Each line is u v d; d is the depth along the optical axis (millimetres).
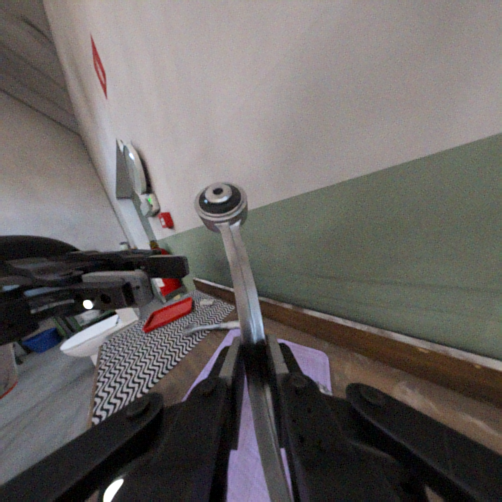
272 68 228
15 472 738
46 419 978
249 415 222
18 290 52
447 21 125
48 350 1826
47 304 58
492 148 133
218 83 302
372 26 152
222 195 99
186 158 480
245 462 177
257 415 55
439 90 140
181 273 111
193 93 359
